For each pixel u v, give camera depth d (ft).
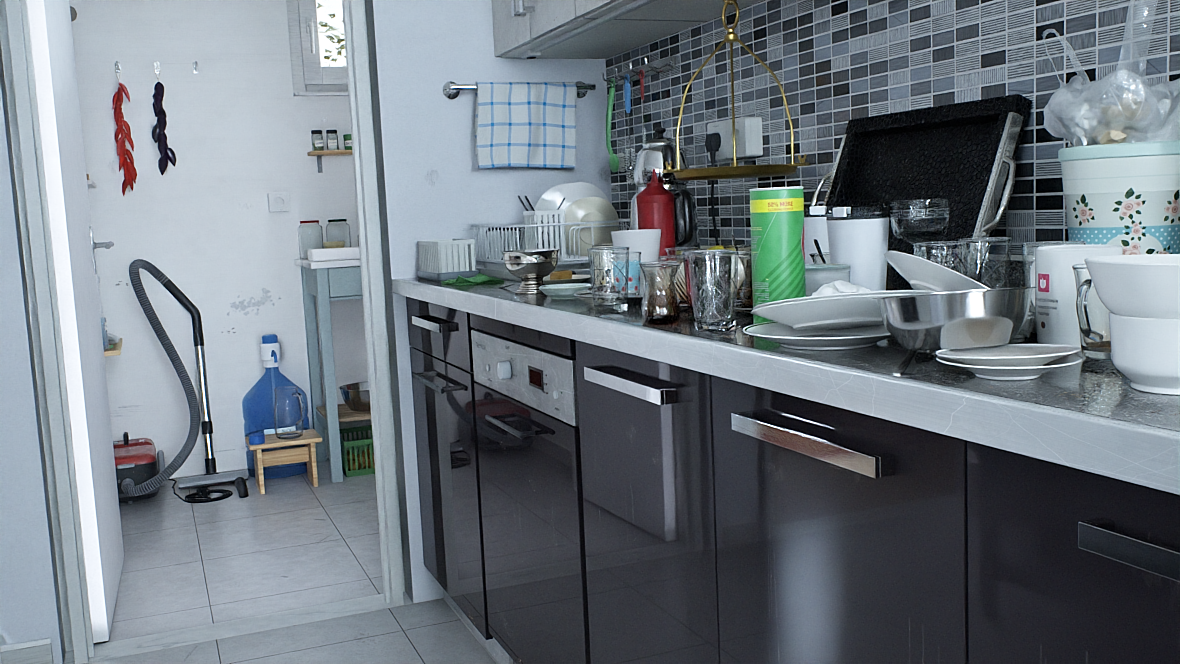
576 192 8.996
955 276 3.740
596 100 10.047
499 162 9.486
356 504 13.303
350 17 9.212
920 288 4.011
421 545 9.795
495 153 9.456
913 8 6.077
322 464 15.565
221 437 15.369
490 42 9.619
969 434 2.876
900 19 6.187
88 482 9.029
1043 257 3.624
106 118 14.446
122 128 14.420
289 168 15.390
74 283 8.998
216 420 15.323
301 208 15.502
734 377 4.016
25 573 8.585
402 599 9.774
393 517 9.674
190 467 15.248
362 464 14.774
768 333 4.089
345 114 15.616
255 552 11.558
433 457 9.094
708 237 8.509
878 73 6.410
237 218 15.186
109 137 14.481
